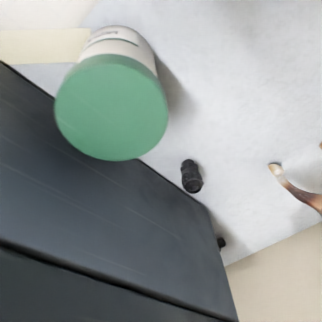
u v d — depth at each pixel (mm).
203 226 236
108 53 105
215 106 190
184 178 204
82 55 124
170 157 220
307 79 183
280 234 321
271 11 151
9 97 141
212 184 248
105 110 109
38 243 106
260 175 245
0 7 138
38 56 155
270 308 312
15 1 136
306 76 181
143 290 138
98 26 148
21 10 139
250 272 352
